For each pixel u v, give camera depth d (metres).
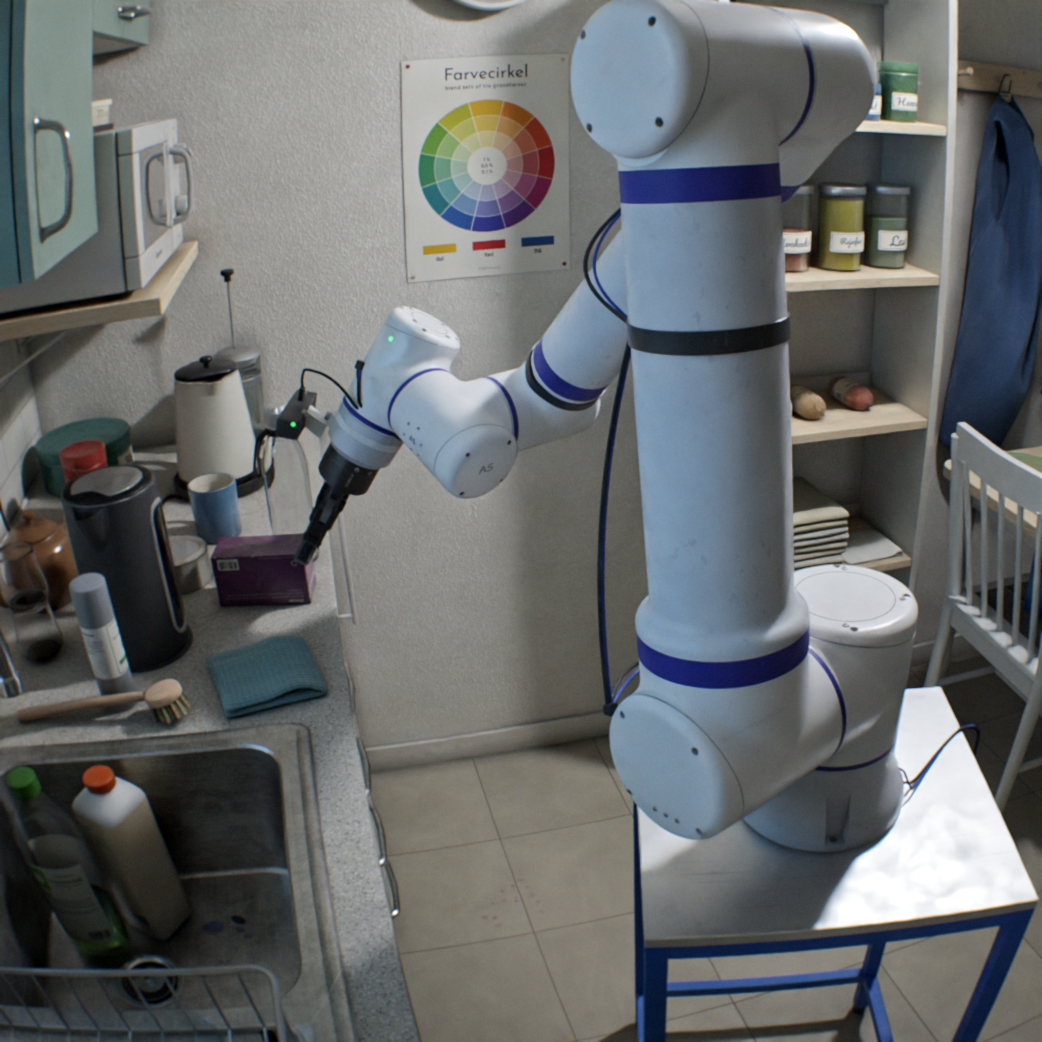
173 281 1.429
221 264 1.805
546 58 1.865
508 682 2.360
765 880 1.019
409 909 1.891
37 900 0.903
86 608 0.997
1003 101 2.148
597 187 2.001
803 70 0.767
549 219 1.992
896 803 1.085
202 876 1.045
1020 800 2.193
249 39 1.659
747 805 0.882
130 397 1.830
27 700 1.050
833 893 0.995
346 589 2.139
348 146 1.807
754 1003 1.672
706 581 0.844
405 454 2.075
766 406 0.810
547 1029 1.609
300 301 1.887
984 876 1.000
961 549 2.188
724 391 0.792
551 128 1.923
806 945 0.956
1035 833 2.077
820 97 0.792
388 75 1.780
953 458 2.100
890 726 1.040
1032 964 1.698
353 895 0.826
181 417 1.594
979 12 2.115
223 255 1.800
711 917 0.967
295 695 1.107
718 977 1.740
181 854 1.033
